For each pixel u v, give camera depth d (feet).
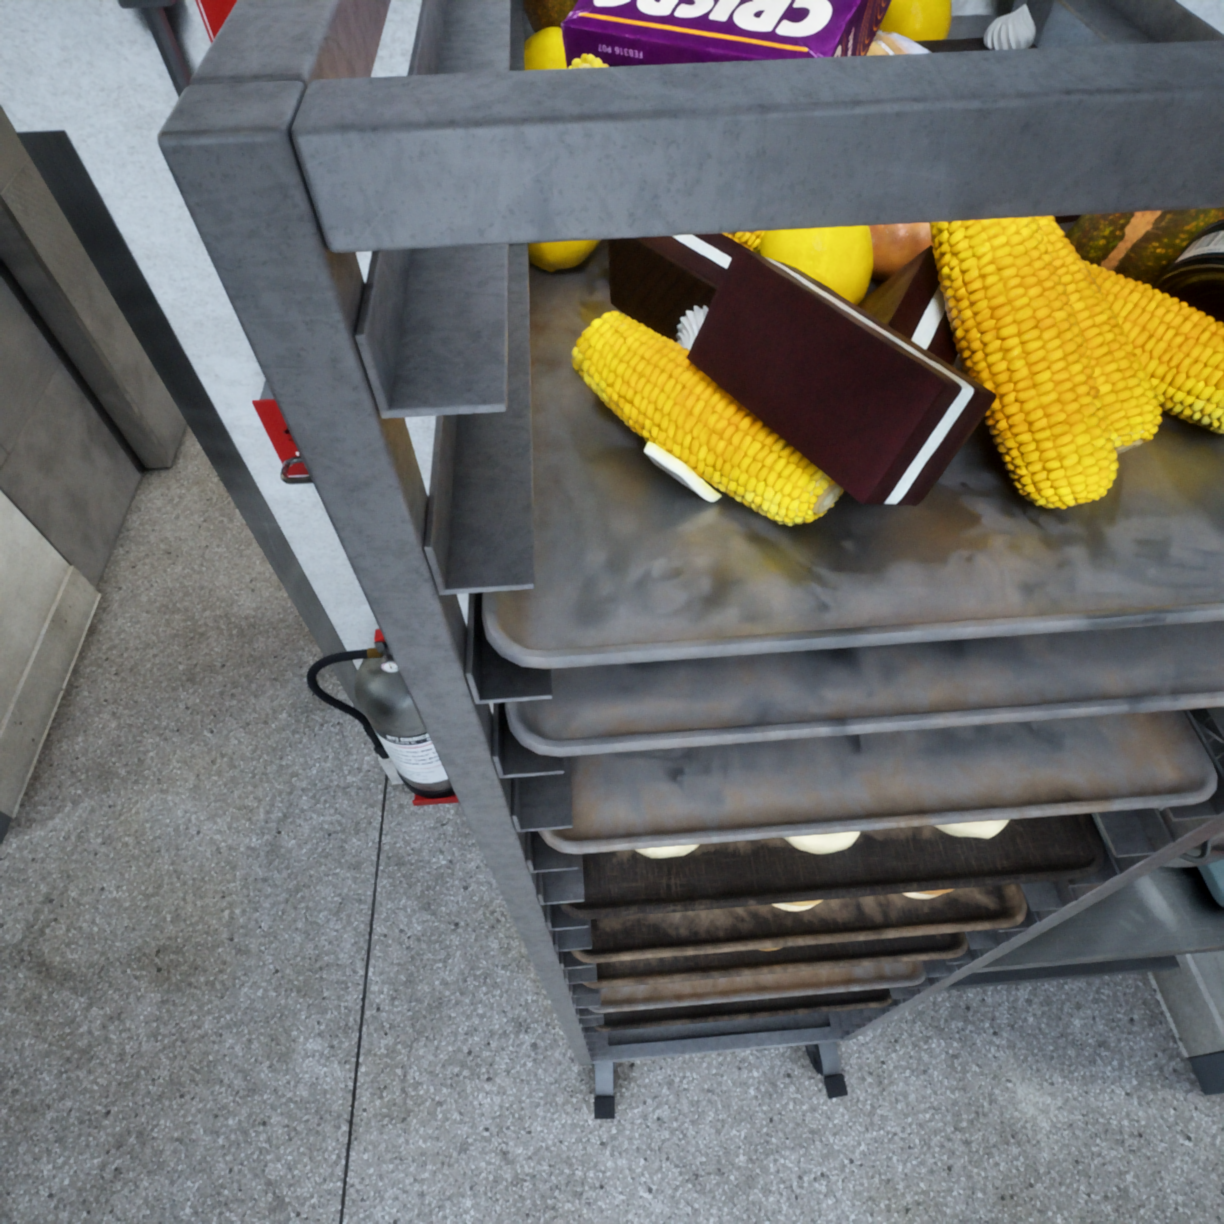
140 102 2.374
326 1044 5.277
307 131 0.478
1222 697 1.231
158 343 3.031
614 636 1.106
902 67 0.521
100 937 5.699
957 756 1.802
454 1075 5.163
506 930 5.697
